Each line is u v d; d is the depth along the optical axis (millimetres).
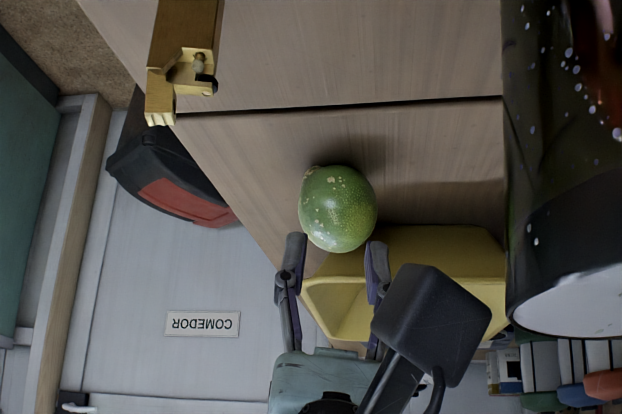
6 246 1561
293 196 388
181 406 1523
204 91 177
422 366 133
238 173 356
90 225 1810
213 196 1403
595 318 99
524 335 728
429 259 384
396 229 418
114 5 213
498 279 352
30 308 1667
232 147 322
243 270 1663
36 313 1657
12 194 1597
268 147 319
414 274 141
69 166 1792
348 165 337
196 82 175
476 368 1377
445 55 233
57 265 1653
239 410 1492
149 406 1539
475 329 135
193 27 175
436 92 259
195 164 1365
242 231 1716
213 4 179
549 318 101
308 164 338
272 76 253
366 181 320
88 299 1704
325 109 282
